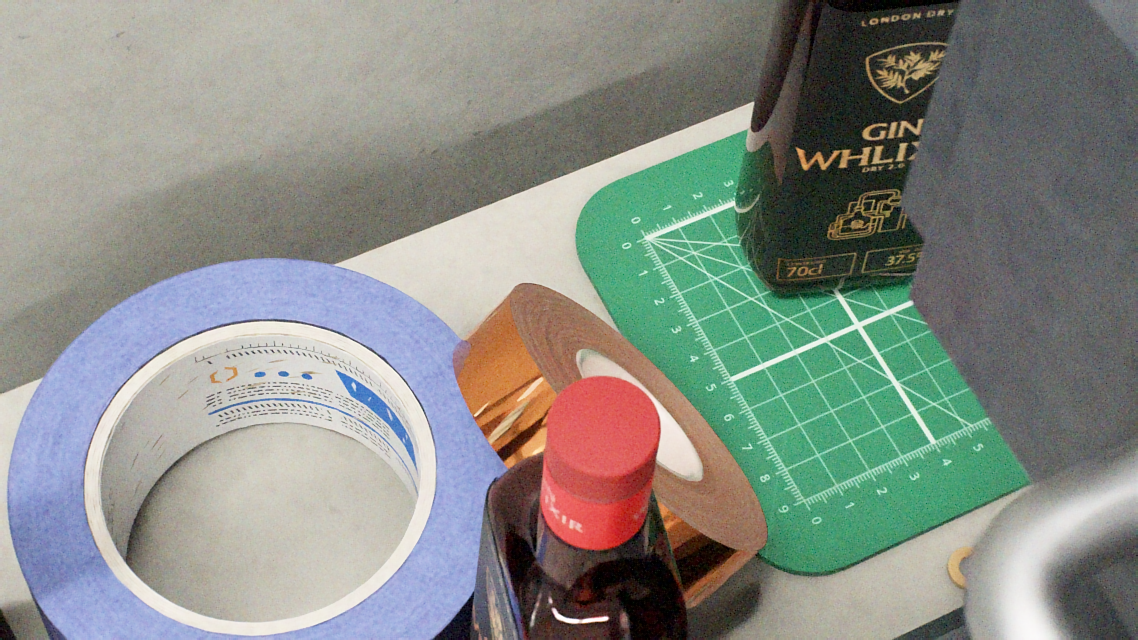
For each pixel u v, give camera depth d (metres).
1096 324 0.255
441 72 0.655
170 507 0.556
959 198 0.276
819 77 0.511
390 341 0.529
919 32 0.501
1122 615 0.277
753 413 0.574
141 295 0.533
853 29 0.497
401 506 0.559
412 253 0.600
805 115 0.524
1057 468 0.279
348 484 0.562
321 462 0.565
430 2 0.624
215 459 0.564
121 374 0.521
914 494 0.564
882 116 0.526
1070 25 0.236
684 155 0.617
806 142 0.532
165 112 0.608
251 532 0.553
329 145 0.658
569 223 0.607
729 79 0.736
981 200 0.271
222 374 0.542
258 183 0.657
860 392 0.579
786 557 0.553
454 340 0.530
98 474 0.508
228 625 0.490
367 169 0.678
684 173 0.614
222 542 0.551
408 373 0.524
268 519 0.555
